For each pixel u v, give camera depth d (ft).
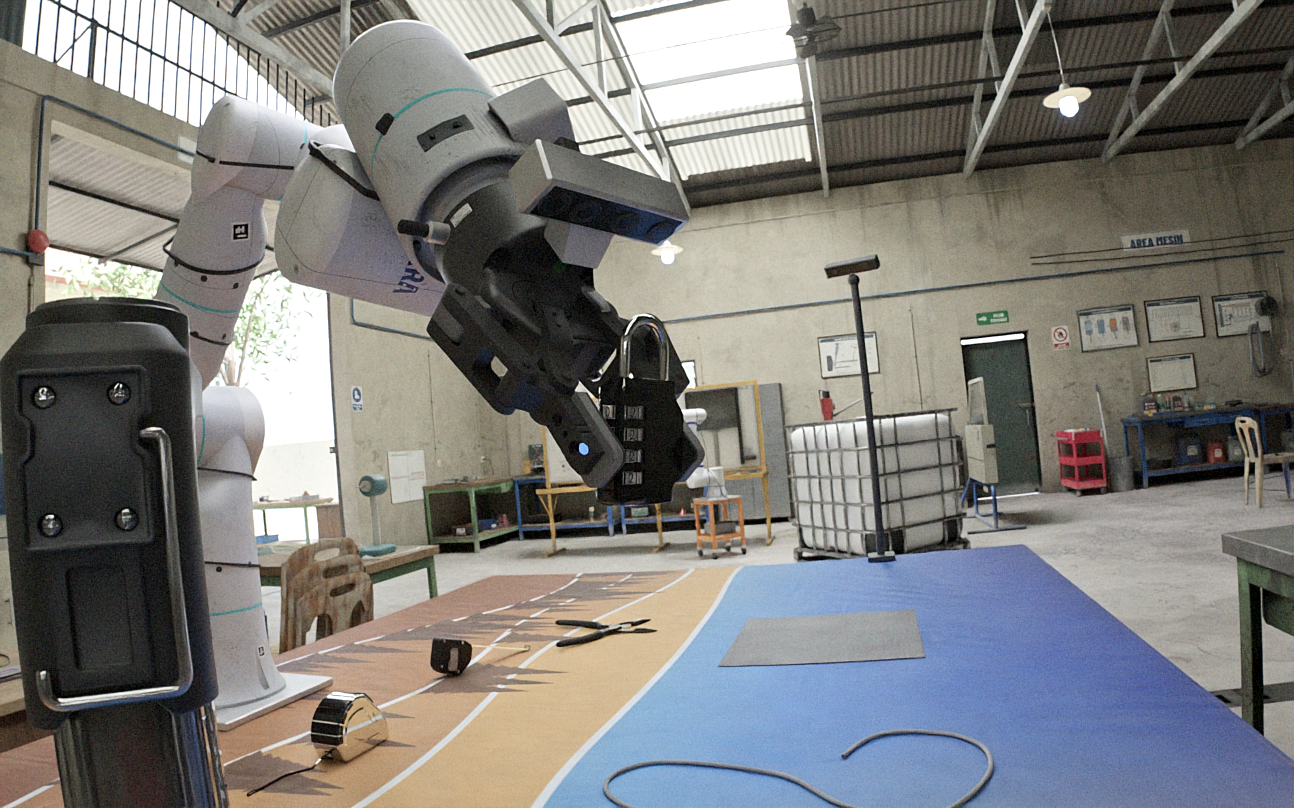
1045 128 28.317
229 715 2.780
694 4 22.663
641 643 3.784
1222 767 1.650
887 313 31.617
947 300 30.986
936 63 25.239
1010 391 30.664
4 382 0.439
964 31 23.675
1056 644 2.885
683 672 3.220
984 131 25.772
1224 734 1.820
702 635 3.831
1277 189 27.399
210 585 2.955
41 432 0.425
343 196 1.529
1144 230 28.891
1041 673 2.587
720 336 33.407
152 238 25.446
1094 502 25.229
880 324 31.677
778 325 32.783
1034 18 17.791
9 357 0.438
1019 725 2.168
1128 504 23.576
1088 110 27.190
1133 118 25.473
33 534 0.417
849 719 2.450
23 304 14.542
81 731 0.438
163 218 24.481
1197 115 26.942
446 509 32.175
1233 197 27.903
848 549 19.163
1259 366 27.438
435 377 32.521
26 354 0.437
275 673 3.153
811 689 2.810
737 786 2.041
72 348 0.449
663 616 4.355
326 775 2.269
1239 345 27.693
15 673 4.363
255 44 15.898
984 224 30.675
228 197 2.557
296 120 2.624
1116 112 27.142
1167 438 28.374
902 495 18.535
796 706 2.645
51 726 0.420
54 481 0.426
